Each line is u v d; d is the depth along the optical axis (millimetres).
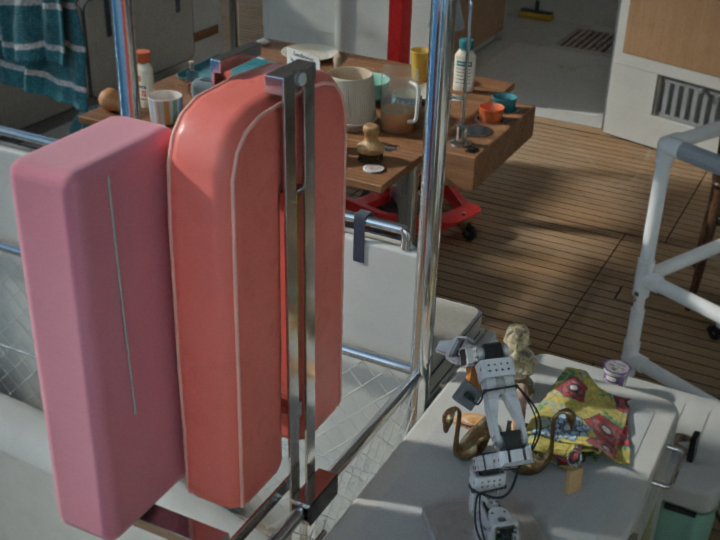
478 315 2690
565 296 3760
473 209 4160
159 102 2963
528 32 6875
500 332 3523
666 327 3595
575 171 4799
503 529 1609
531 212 4385
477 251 4047
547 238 4172
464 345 1669
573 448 1900
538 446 1905
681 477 2304
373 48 5697
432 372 2450
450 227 4227
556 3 7143
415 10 5494
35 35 2216
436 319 2646
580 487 1838
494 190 4572
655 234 2985
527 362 2062
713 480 2299
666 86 4942
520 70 6125
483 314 3625
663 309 3702
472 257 4001
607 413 2018
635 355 3171
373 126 2784
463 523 1730
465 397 1625
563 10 7142
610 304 3721
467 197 4500
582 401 2018
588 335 3528
